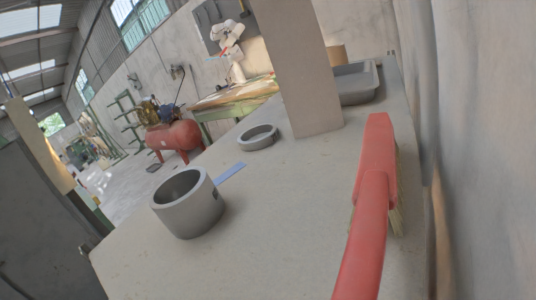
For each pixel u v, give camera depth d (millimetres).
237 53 1942
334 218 205
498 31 105
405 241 149
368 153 182
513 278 81
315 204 233
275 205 256
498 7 94
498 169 132
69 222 936
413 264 129
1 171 655
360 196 134
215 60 2283
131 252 258
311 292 145
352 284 82
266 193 284
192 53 2396
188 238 249
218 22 1947
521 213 89
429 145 238
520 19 72
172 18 2227
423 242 140
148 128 2941
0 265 564
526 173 88
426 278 385
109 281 215
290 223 221
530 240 73
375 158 171
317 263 167
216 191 278
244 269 187
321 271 159
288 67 344
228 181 346
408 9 574
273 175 316
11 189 693
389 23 1244
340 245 174
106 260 255
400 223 157
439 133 392
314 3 1439
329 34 1529
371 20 1301
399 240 153
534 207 75
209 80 2510
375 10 1244
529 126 84
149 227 301
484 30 128
